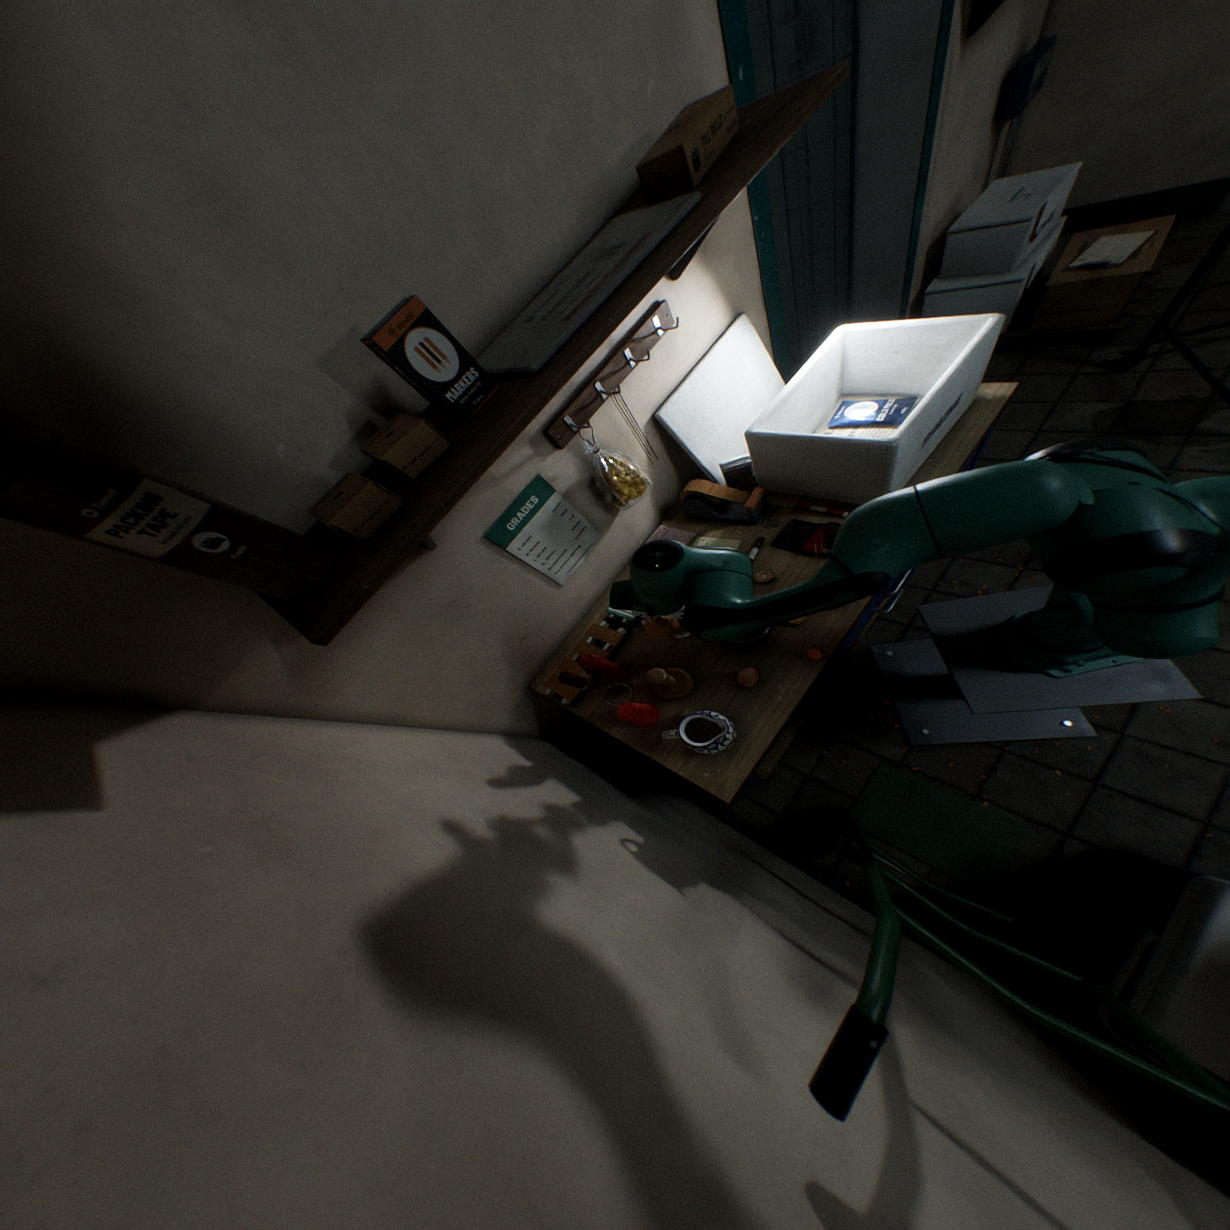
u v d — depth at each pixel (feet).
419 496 1.752
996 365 6.197
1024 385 5.862
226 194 1.447
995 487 1.262
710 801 4.992
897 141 4.502
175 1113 0.773
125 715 1.828
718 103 2.046
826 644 2.996
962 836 3.934
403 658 2.837
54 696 1.723
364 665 2.655
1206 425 4.721
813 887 3.652
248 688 2.234
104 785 1.418
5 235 1.208
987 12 3.938
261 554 1.545
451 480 1.703
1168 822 3.479
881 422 3.533
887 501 1.465
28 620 1.578
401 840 1.822
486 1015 1.219
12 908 0.969
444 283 2.013
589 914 1.895
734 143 2.177
